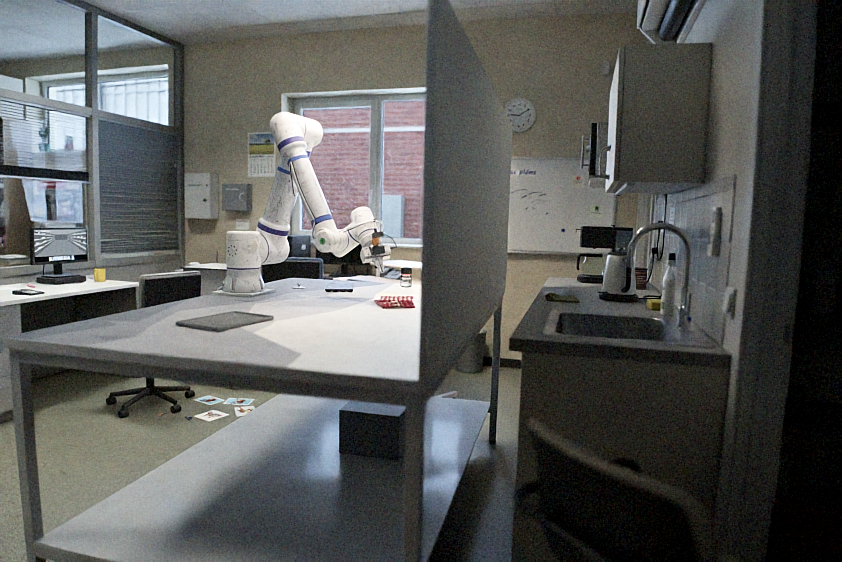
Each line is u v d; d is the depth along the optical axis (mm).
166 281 3397
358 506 2010
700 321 1946
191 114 5544
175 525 1834
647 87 2035
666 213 2890
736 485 1456
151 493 2041
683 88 2002
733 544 1471
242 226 5501
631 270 2505
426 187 1280
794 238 1365
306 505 2004
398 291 2938
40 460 2773
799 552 1844
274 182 2729
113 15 4625
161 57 5580
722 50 1809
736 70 1626
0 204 6152
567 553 1142
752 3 1472
